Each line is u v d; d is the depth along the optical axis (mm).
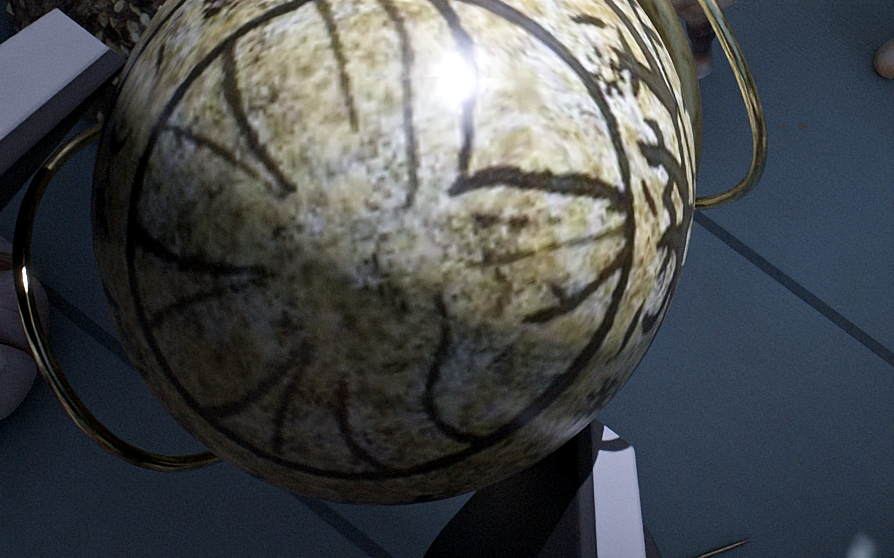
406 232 94
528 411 104
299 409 98
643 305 110
